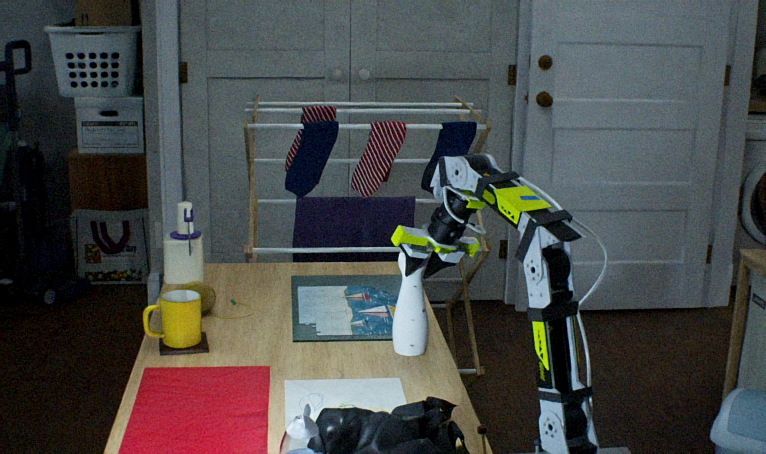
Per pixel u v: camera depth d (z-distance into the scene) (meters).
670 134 4.143
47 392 3.407
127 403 1.679
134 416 1.630
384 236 3.181
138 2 4.815
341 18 4.020
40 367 3.613
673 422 3.282
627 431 3.217
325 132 2.603
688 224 4.251
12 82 4.007
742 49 4.104
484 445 1.164
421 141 4.204
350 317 2.091
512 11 4.080
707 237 4.277
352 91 4.106
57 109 4.915
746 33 4.086
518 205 1.621
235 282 2.319
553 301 1.585
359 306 2.158
